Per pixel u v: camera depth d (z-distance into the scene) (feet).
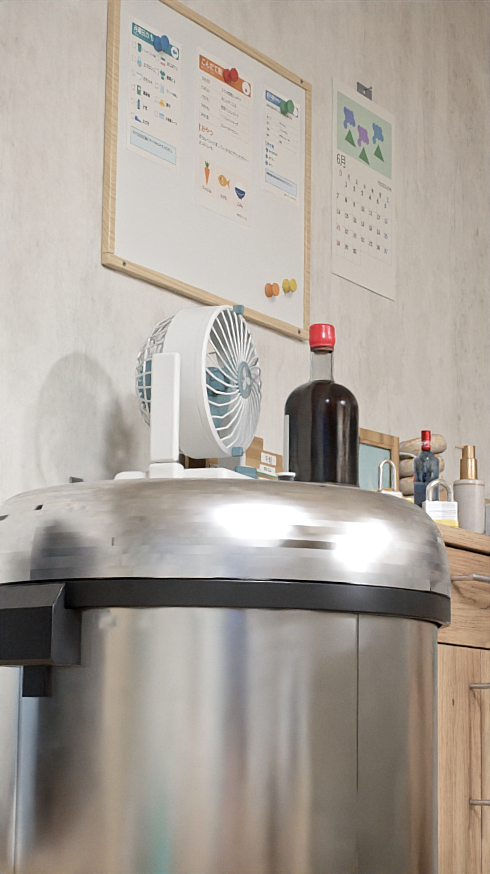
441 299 12.888
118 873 5.034
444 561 5.575
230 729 5.059
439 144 13.030
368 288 11.935
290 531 5.142
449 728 9.309
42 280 9.012
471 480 11.307
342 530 5.209
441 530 9.302
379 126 12.225
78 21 9.412
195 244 10.158
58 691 5.198
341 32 11.870
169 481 5.217
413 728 5.367
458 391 13.027
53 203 9.129
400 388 12.253
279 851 5.036
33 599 5.195
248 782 5.044
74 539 5.197
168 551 5.098
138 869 5.021
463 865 9.342
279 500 5.178
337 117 11.728
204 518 5.120
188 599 5.072
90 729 5.127
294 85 11.231
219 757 5.046
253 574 5.089
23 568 5.290
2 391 8.692
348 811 5.138
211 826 5.018
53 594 5.153
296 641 5.134
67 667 5.192
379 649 5.273
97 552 5.153
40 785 5.194
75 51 9.372
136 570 5.106
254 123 10.791
